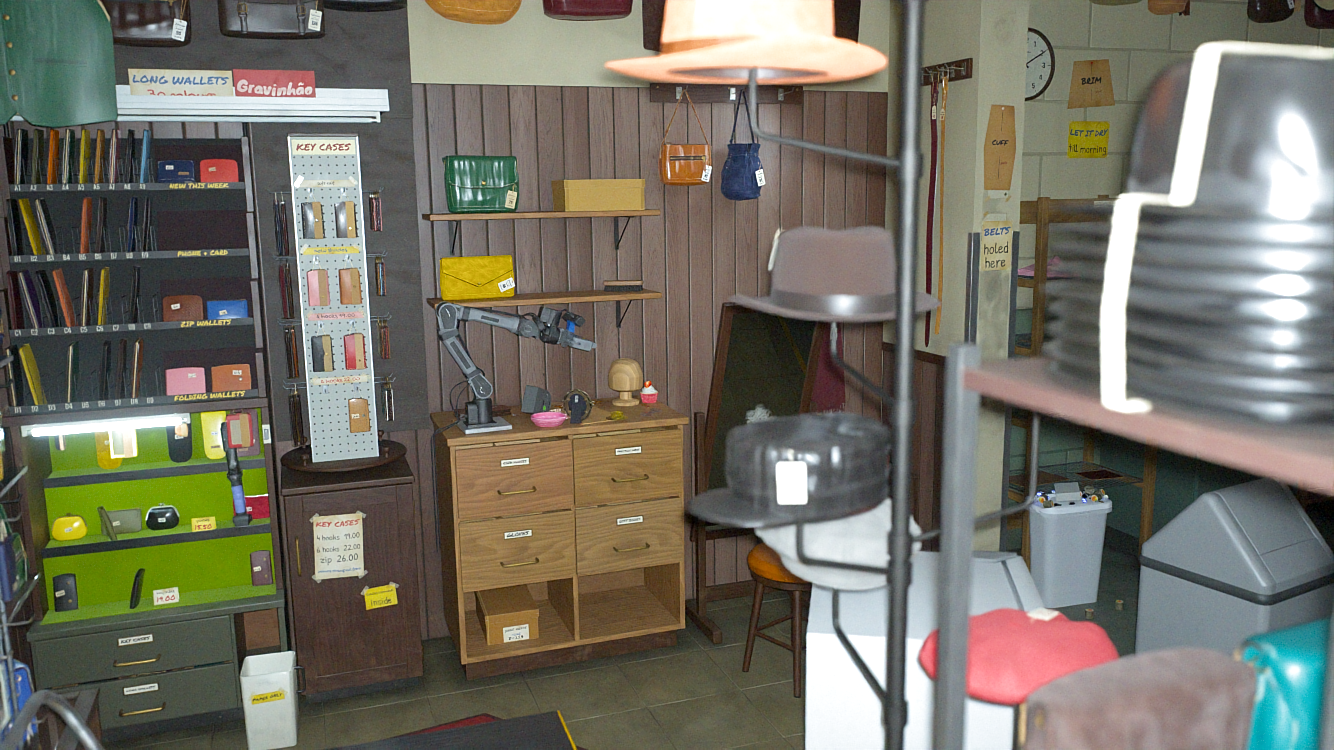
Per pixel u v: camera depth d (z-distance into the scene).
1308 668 1.037
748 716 3.335
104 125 3.319
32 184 3.175
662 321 4.060
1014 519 4.737
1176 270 0.773
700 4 1.155
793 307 1.453
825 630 1.931
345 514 3.352
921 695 1.902
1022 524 4.757
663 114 3.930
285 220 3.265
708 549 4.287
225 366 3.199
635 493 3.651
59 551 3.213
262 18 3.183
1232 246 0.735
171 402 3.113
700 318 4.111
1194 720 0.976
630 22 3.831
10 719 1.982
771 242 4.162
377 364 3.718
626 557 3.678
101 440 3.423
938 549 4.126
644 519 3.678
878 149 4.257
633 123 3.895
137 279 3.135
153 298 3.153
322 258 3.305
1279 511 2.823
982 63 3.668
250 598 3.304
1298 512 2.852
